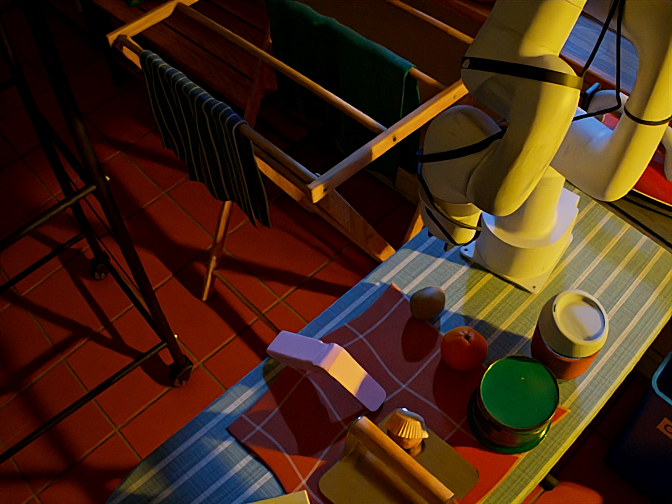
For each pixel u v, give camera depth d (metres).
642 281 0.955
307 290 2.034
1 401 1.818
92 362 1.898
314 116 1.524
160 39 2.088
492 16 0.629
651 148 0.692
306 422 0.844
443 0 1.313
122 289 1.896
